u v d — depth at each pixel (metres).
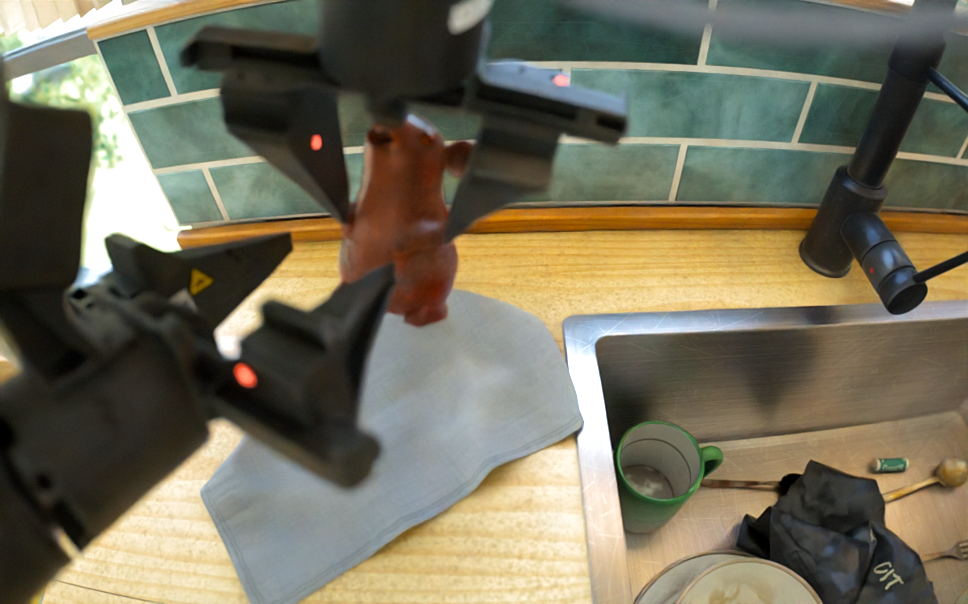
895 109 0.329
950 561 0.432
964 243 0.483
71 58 0.393
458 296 0.367
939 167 0.443
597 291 0.443
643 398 0.480
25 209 0.089
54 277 0.101
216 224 0.513
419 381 0.374
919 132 0.414
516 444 0.351
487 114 0.183
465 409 0.359
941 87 0.282
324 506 0.315
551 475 0.336
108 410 0.123
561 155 0.449
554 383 0.361
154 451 0.134
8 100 0.081
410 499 0.318
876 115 0.346
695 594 0.399
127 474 0.126
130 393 0.129
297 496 0.317
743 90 0.397
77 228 0.103
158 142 0.415
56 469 0.108
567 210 0.486
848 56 0.366
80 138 0.097
